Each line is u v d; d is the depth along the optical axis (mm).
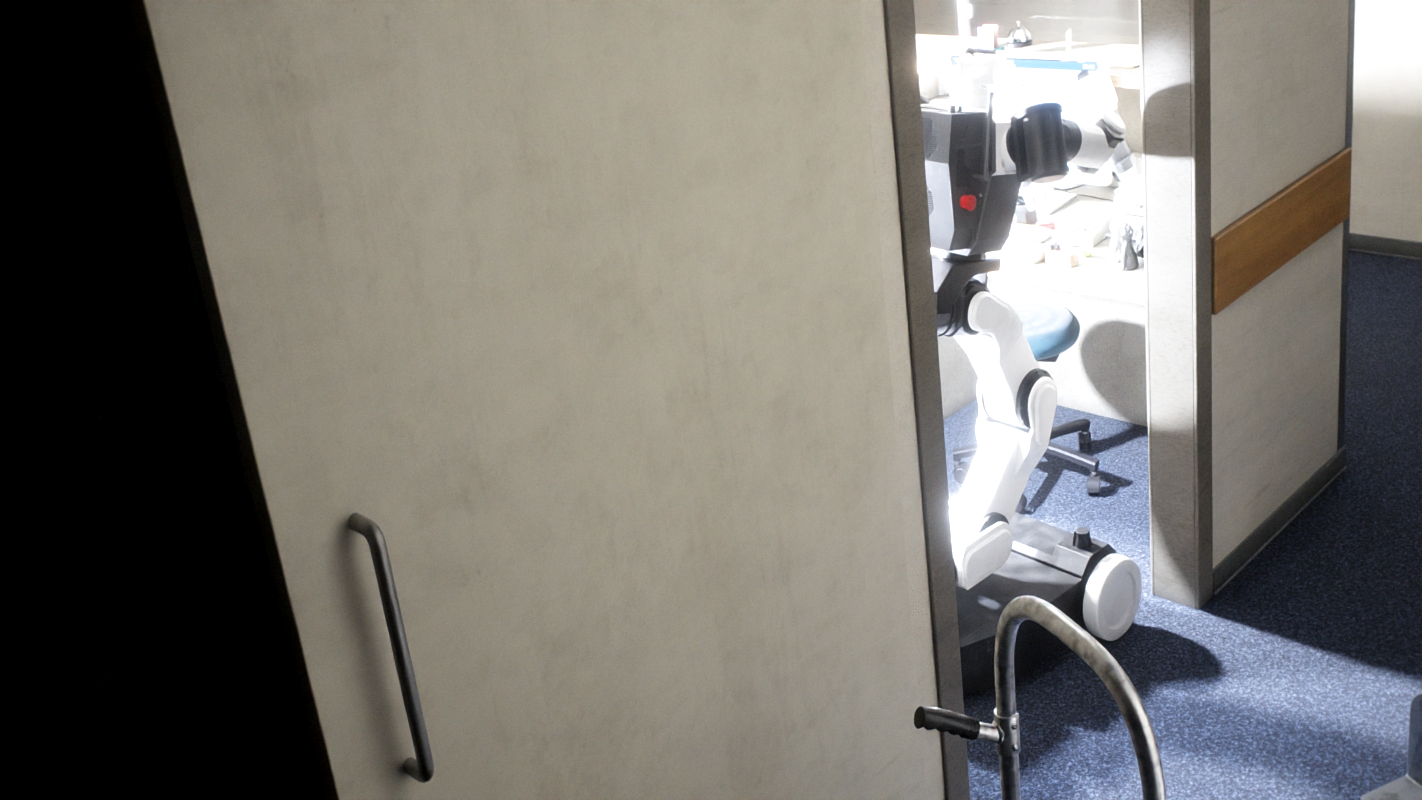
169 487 3121
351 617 2042
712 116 2364
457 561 2154
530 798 2332
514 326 2156
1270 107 3830
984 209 3516
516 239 2133
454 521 2139
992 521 3846
